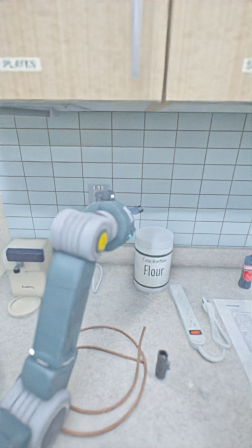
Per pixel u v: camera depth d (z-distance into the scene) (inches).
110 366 20.34
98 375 19.61
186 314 24.63
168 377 19.52
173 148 28.09
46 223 33.22
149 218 32.28
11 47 13.49
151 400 17.89
